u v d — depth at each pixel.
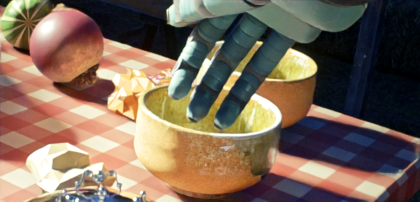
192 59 0.557
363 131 0.932
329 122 0.945
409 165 0.859
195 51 0.558
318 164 0.832
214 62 0.568
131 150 0.807
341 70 4.121
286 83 0.834
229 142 0.683
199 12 0.519
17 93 0.906
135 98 0.878
